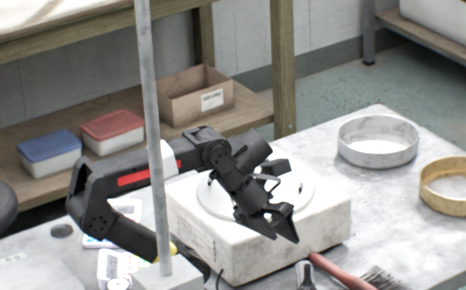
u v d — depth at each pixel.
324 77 5.155
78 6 3.635
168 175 1.995
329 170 2.675
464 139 4.583
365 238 2.415
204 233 2.290
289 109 4.283
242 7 4.817
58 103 4.494
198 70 4.477
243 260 2.238
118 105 4.467
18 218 4.213
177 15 4.648
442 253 2.349
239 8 4.810
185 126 4.282
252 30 4.896
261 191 2.099
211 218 2.292
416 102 4.894
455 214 2.470
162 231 1.867
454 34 4.849
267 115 4.329
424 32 4.962
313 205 2.316
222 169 2.035
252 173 2.094
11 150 4.183
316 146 2.780
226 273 2.264
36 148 4.012
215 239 2.260
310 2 5.015
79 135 4.261
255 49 4.946
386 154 2.636
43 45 3.612
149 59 1.718
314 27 5.085
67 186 3.938
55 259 2.367
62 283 2.289
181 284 1.895
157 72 4.705
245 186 2.085
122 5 3.686
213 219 2.288
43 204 4.294
